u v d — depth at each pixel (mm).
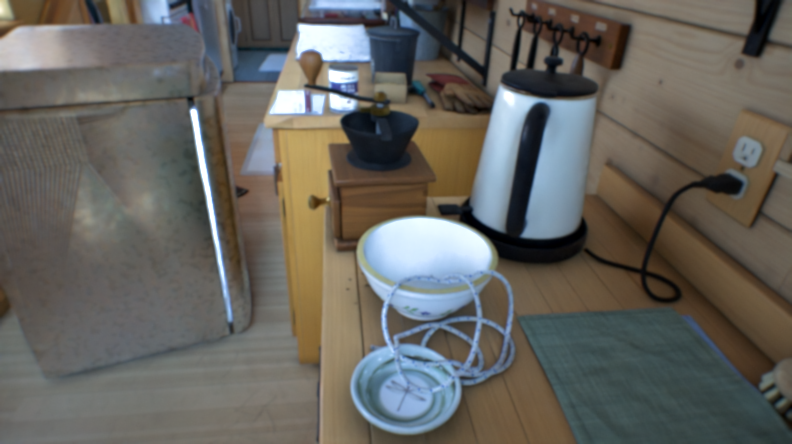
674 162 653
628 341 502
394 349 450
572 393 439
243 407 1475
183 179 1368
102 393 1497
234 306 1644
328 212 724
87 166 1250
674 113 650
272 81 4881
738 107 545
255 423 1427
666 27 660
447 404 410
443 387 420
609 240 685
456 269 569
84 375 1555
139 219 1371
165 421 1420
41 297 1362
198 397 1500
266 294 1951
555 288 582
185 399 1491
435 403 417
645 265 568
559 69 979
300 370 1612
